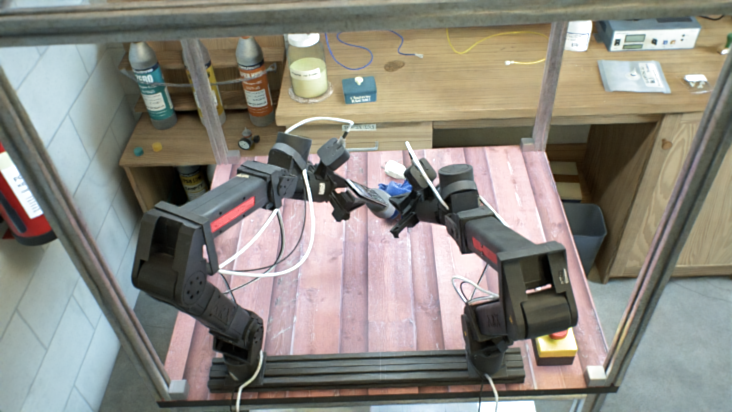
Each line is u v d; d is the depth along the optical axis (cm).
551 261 81.3
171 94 235.1
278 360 117.2
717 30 202.1
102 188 218.3
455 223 104.6
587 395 117.9
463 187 105.8
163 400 115.5
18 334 167.9
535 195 150.0
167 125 228.7
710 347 217.8
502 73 189.7
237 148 220.1
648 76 183.4
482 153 162.1
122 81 234.7
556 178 246.2
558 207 146.8
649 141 191.0
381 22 62.1
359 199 120.5
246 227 146.6
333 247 140.9
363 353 117.4
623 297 234.6
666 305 231.2
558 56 141.7
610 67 187.4
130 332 99.6
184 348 123.4
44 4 185.0
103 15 61.4
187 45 139.1
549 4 60.9
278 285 133.8
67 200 81.4
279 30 62.6
